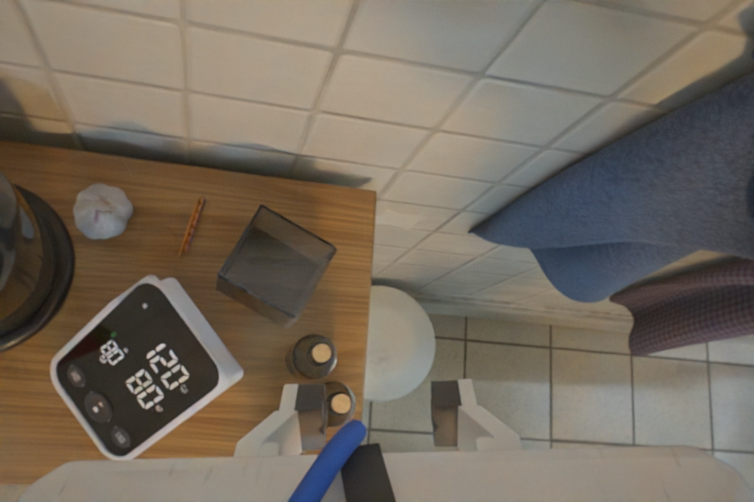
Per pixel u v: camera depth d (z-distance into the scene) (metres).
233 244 0.681
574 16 0.433
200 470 0.197
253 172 0.754
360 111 0.587
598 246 0.732
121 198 0.633
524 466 0.194
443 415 0.235
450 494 0.186
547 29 0.449
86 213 0.617
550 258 0.824
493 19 0.442
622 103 0.543
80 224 0.621
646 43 0.458
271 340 0.668
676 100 0.533
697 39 0.450
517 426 1.542
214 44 0.494
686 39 0.450
